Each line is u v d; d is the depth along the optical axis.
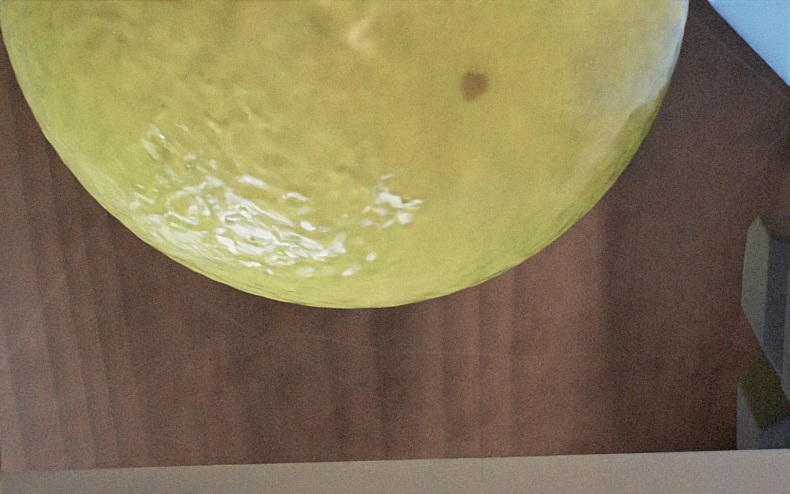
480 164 0.189
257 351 0.289
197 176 0.189
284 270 0.197
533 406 0.315
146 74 0.186
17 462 0.285
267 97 0.182
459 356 0.304
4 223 0.261
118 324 0.277
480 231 0.194
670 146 0.295
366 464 0.063
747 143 0.300
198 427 0.293
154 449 0.293
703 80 0.290
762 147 0.301
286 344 0.290
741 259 0.313
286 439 0.301
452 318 0.299
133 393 0.285
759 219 0.109
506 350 0.306
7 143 0.255
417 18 0.180
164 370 0.285
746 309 0.113
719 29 0.285
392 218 0.190
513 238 0.198
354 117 0.183
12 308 0.270
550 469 0.062
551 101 0.189
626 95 0.195
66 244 0.267
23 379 0.277
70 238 0.266
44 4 0.192
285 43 0.180
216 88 0.183
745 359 0.327
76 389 0.281
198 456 0.296
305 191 0.187
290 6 0.179
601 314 0.309
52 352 0.276
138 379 0.284
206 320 0.282
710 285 0.314
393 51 0.181
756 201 0.307
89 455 0.289
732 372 0.327
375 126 0.184
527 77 0.187
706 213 0.305
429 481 0.061
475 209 0.192
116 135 0.192
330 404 0.300
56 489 0.061
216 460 0.298
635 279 0.308
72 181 0.261
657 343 0.317
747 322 0.322
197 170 0.189
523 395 0.313
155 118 0.187
